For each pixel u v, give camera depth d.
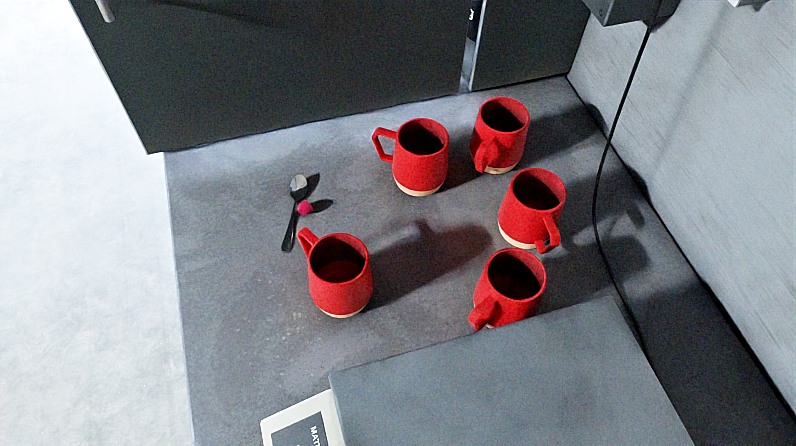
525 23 0.961
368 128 1.020
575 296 0.845
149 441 1.654
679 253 0.890
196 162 0.969
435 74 0.999
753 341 0.794
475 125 0.928
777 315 0.743
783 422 0.750
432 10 0.887
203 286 0.842
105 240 2.022
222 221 0.905
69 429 1.668
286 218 0.911
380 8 0.857
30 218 2.066
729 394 0.769
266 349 0.791
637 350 0.695
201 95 0.890
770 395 0.769
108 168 2.199
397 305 0.831
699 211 0.839
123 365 1.776
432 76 1.001
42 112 2.351
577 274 0.865
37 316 1.859
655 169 0.914
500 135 0.890
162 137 0.935
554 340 0.700
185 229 0.895
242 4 0.787
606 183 0.962
